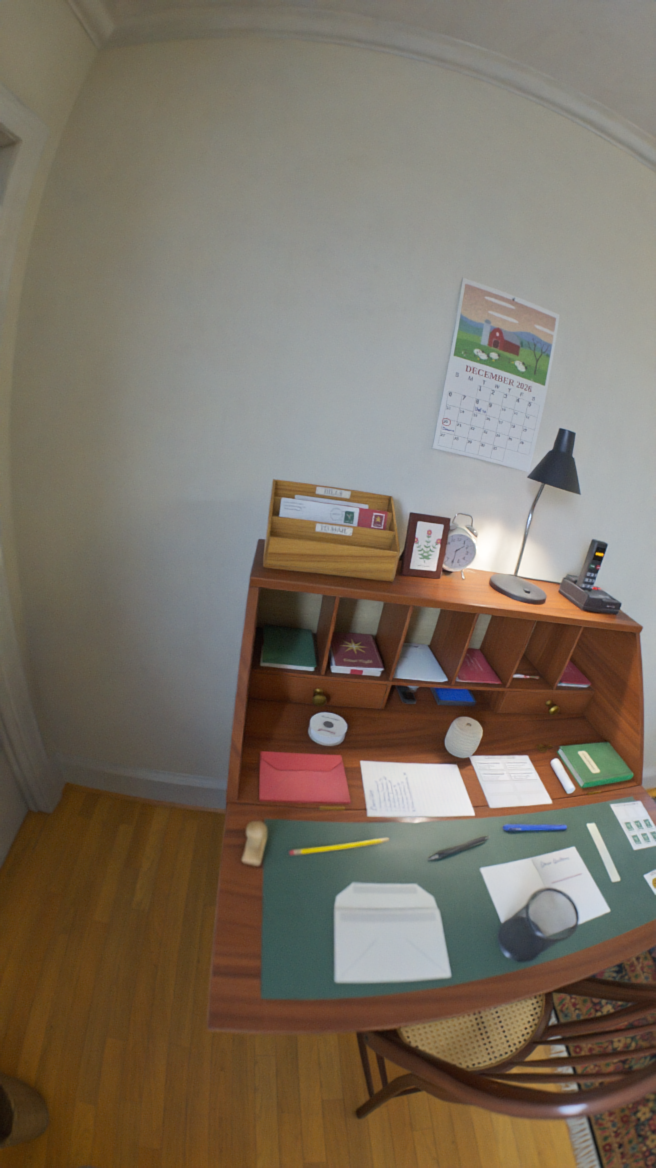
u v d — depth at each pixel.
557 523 1.059
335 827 0.663
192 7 0.288
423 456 0.970
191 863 1.224
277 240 0.731
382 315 0.822
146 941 0.927
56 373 0.818
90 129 0.517
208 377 0.864
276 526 0.845
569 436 0.765
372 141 0.610
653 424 0.934
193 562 1.053
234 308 0.798
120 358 0.823
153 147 0.579
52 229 0.646
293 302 0.801
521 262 0.755
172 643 1.150
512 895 0.548
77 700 1.225
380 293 0.798
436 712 1.006
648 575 1.149
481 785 0.788
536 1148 0.329
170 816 1.384
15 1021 0.549
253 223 0.708
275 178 0.655
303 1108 0.530
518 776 0.817
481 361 0.866
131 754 1.333
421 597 0.821
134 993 0.764
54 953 0.792
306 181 0.663
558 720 1.025
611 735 0.932
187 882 1.153
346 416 0.922
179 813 1.406
